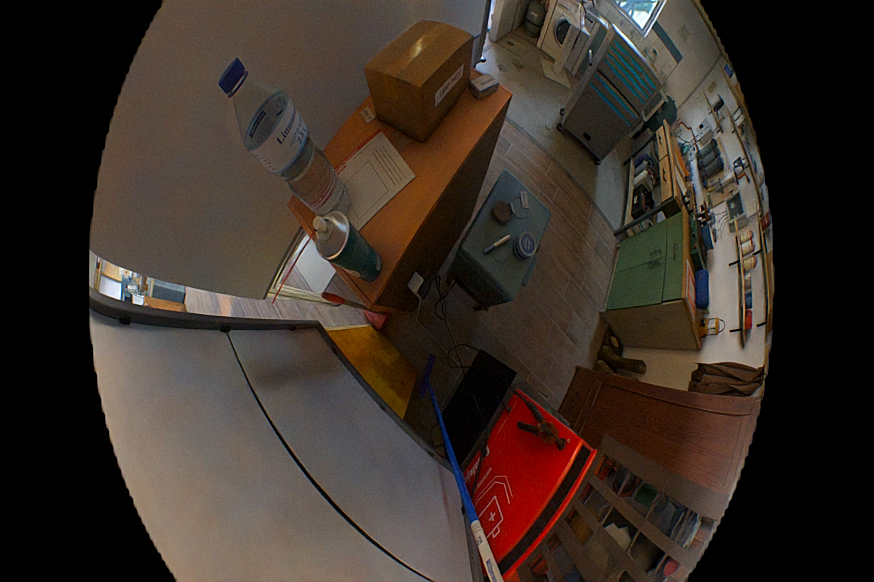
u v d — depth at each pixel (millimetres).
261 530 96
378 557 181
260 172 399
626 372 1087
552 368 1266
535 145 1554
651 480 92
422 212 457
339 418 394
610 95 921
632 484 140
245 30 146
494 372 842
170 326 118
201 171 222
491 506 368
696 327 429
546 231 1423
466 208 966
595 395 903
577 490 208
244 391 220
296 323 502
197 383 135
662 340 751
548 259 1389
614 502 131
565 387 1237
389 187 466
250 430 185
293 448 230
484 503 396
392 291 533
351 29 370
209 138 208
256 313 1387
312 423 313
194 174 205
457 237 1289
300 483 197
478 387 914
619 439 580
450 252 1415
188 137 151
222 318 244
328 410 384
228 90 110
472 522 288
